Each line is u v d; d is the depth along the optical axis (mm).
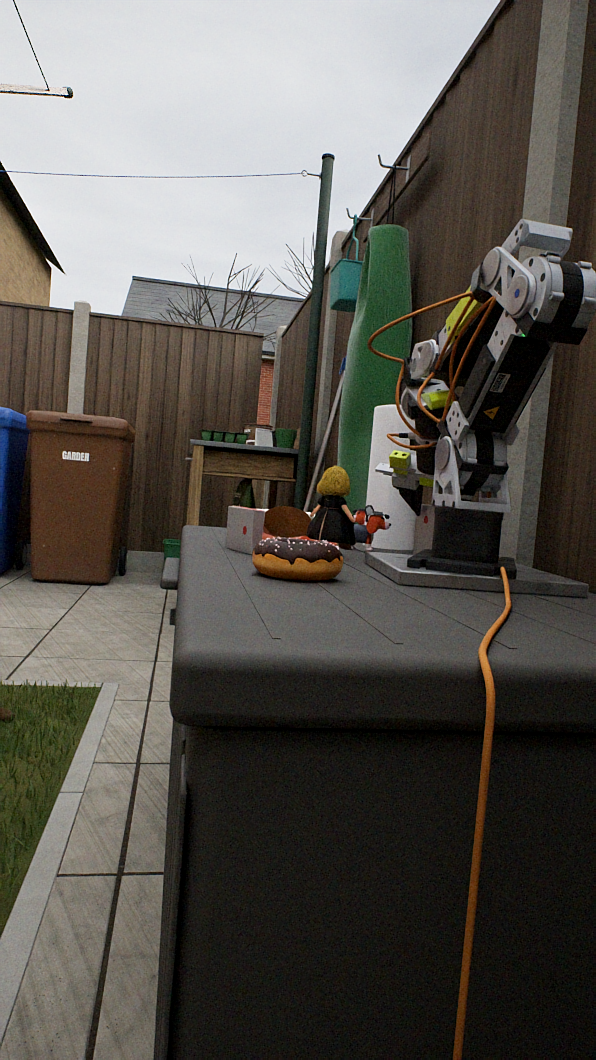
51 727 1737
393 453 1079
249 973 420
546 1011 458
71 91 1830
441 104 1841
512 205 1377
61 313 4588
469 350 830
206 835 410
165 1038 413
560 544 1097
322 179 2665
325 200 2663
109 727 1797
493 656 442
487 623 564
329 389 3003
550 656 456
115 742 1700
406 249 1906
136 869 1159
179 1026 419
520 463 1182
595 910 460
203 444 2846
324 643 439
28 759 1556
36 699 1954
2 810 1313
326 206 2665
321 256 2674
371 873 430
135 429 4718
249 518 979
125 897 1076
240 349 4814
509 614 621
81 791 1422
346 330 2790
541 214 1173
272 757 414
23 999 853
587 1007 464
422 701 416
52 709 1891
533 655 455
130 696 2065
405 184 1951
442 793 435
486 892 445
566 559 1081
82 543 3995
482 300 813
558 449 1135
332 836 424
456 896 441
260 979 421
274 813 416
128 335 4670
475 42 1598
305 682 402
